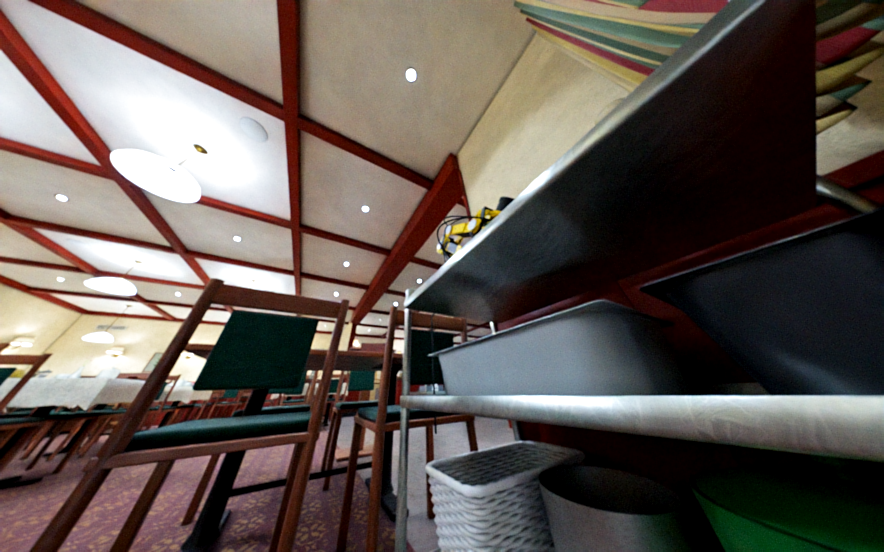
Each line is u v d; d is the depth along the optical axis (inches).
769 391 7.45
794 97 8.51
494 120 62.41
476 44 56.07
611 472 15.79
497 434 94.37
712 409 5.22
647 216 14.34
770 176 11.84
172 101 64.26
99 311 205.41
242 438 20.78
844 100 11.66
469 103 67.61
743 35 6.91
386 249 133.78
